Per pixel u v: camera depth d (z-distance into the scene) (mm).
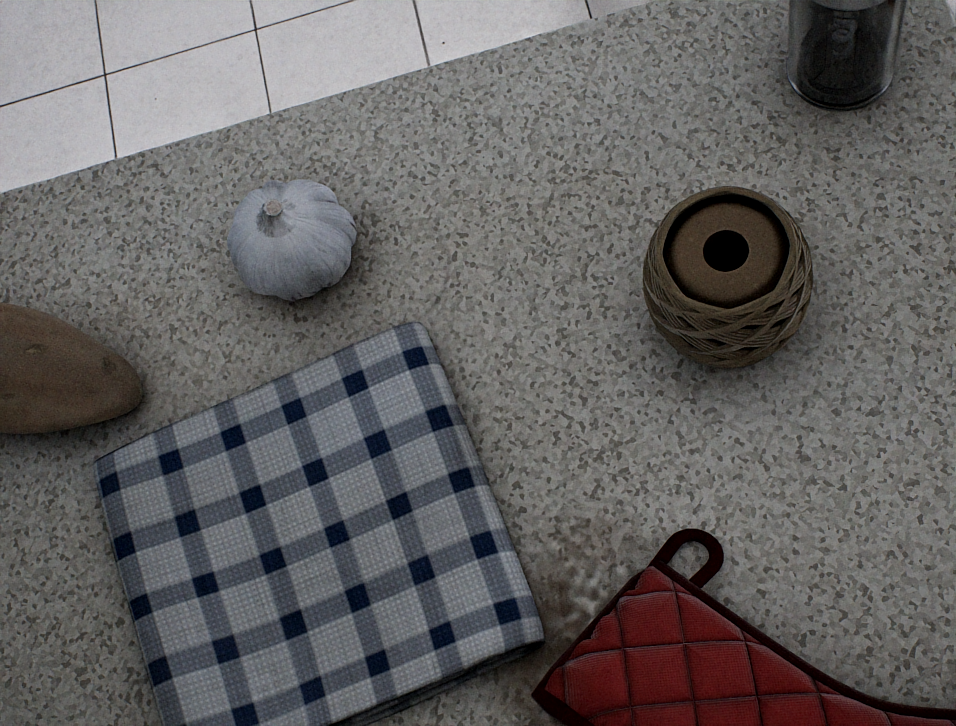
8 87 1792
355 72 1703
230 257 658
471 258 635
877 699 524
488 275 630
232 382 636
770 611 559
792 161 622
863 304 594
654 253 555
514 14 1689
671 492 582
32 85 1786
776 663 525
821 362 589
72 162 1735
